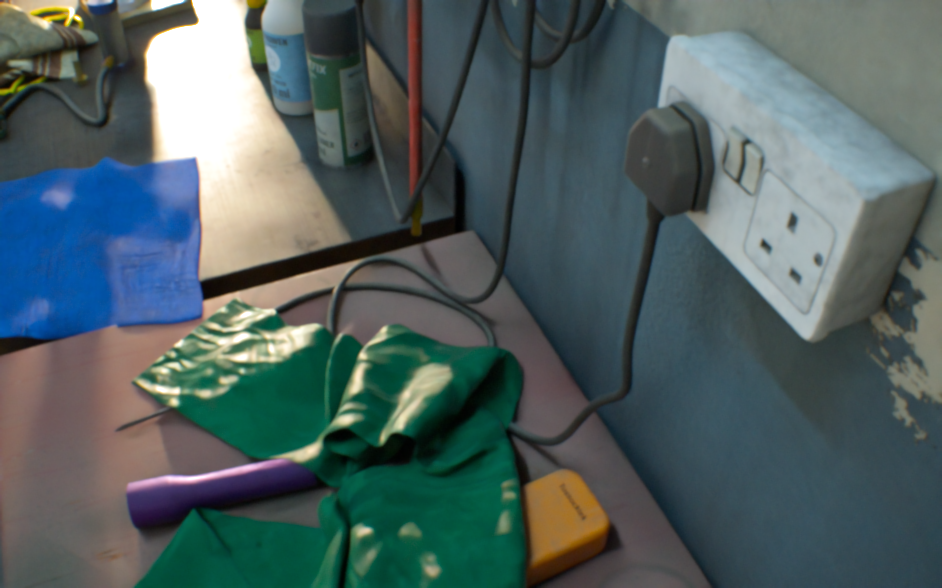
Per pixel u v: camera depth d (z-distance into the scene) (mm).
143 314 822
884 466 414
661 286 585
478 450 657
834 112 370
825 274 357
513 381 754
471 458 656
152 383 756
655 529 651
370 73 1114
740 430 536
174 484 641
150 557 630
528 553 597
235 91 1139
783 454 497
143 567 624
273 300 839
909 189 334
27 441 708
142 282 857
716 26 451
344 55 906
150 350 789
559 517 619
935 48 321
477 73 801
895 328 384
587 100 613
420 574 578
